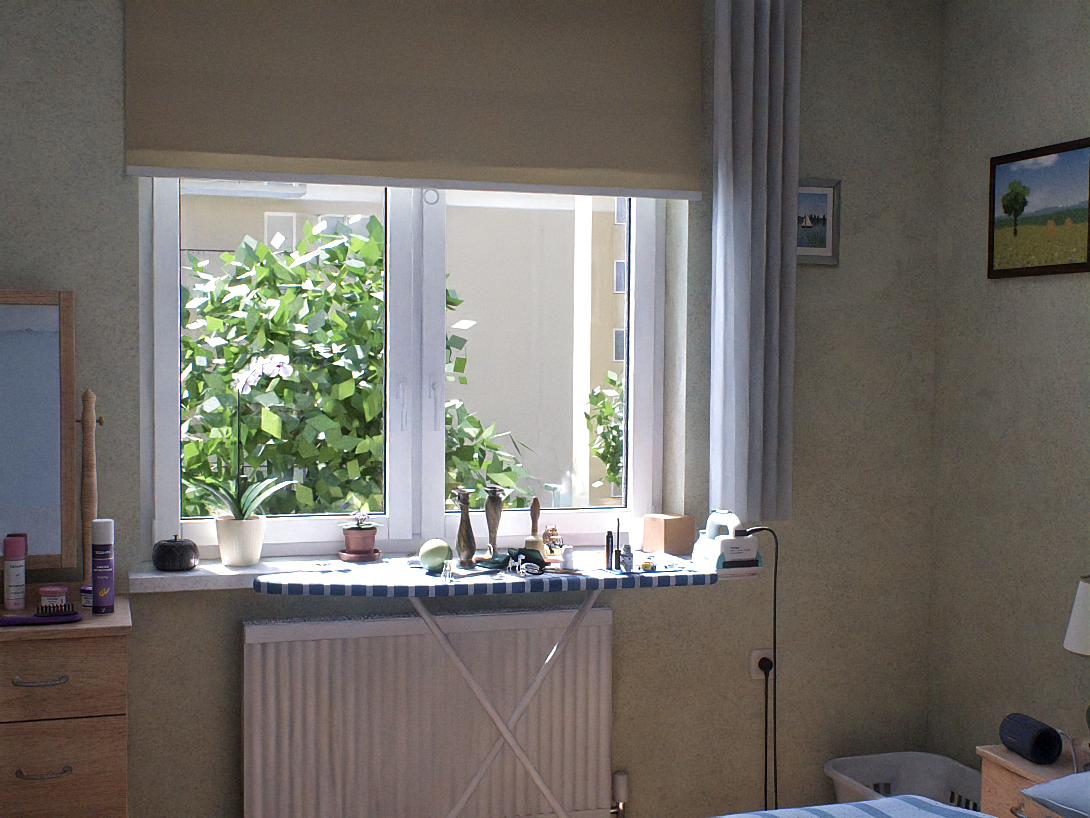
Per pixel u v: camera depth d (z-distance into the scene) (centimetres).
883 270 417.2
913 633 426.3
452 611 379.8
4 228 345.7
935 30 418.4
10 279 346.7
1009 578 389.7
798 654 415.2
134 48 351.2
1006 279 390.2
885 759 408.5
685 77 394.6
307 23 363.5
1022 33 382.9
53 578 353.0
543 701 382.4
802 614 415.0
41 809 313.3
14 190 345.9
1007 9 389.1
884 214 416.4
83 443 344.1
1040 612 377.0
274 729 361.5
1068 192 362.6
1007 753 329.2
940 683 422.0
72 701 314.1
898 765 409.7
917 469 423.9
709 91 398.2
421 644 371.5
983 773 333.8
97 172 351.4
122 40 351.6
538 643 380.8
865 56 412.0
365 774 369.1
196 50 355.7
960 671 412.2
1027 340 381.5
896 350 419.8
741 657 409.9
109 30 350.6
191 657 363.9
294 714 362.4
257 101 360.4
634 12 389.6
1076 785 267.7
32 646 311.0
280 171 362.9
